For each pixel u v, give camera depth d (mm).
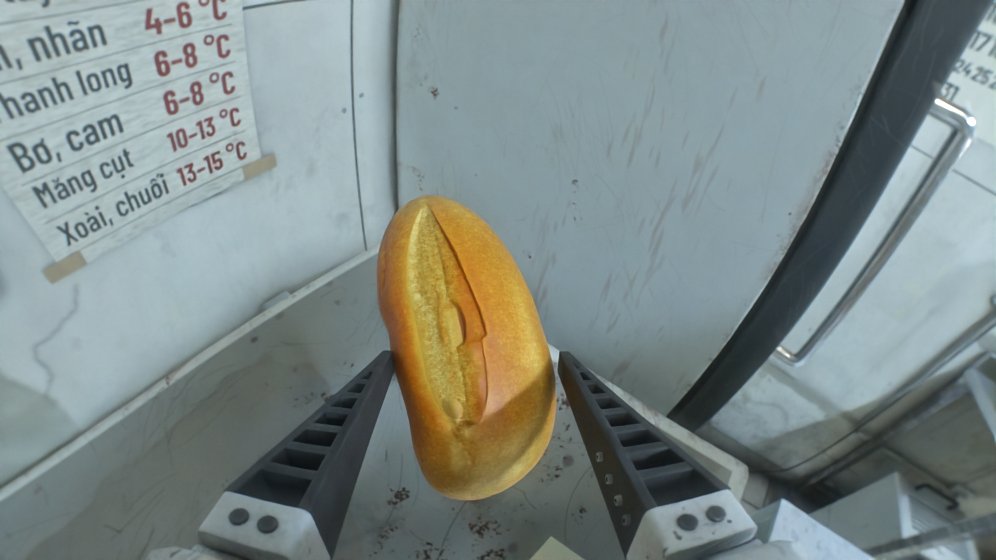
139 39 211
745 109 247
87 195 233
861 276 241
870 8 139
